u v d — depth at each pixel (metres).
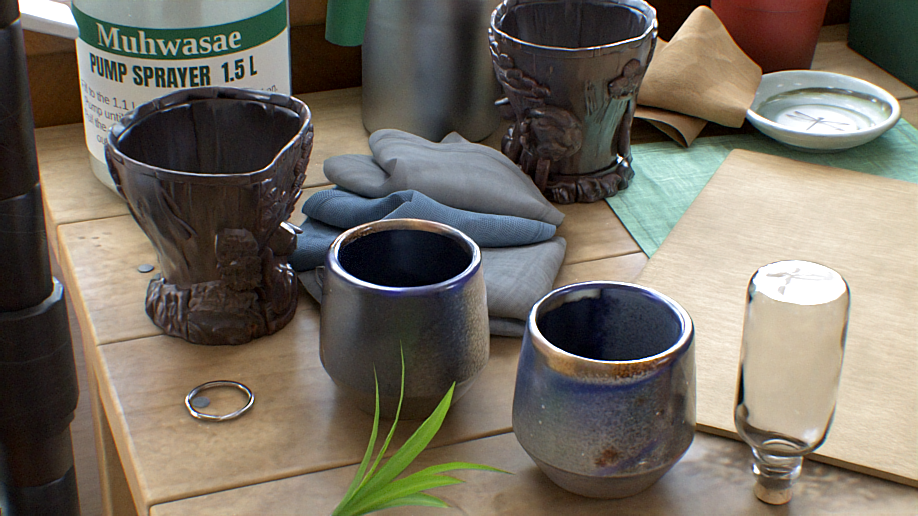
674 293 0.811
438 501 0.649
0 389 0.488
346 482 0.682
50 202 0.900
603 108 0.878
